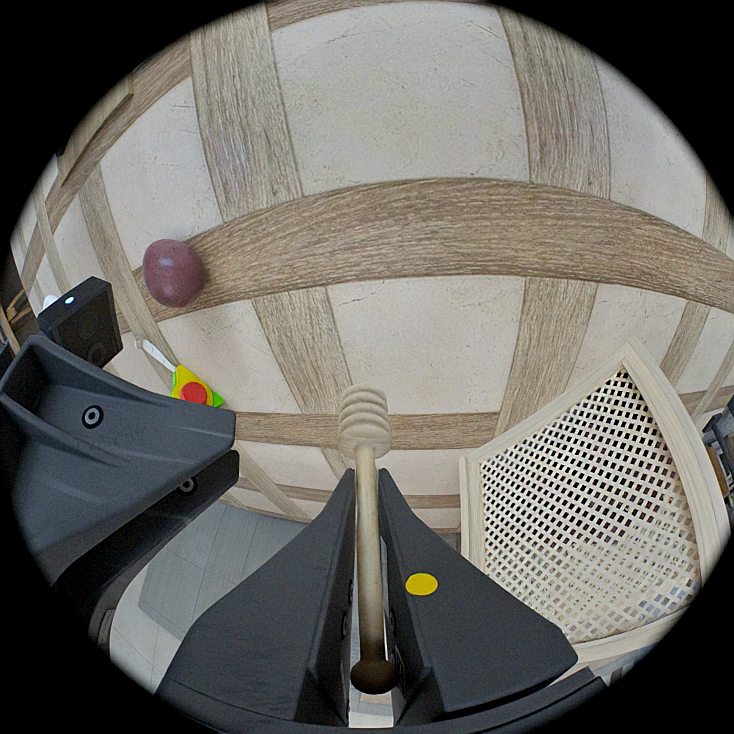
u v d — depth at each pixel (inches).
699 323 5.99
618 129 2.92
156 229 7.21
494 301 8.32
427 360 10.41
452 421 12.72
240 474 21.69
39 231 5.20
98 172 4.54
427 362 10.47
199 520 35.32
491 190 5.90
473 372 10.52
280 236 7.62
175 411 2.40
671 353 7.70
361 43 2.98
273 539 33.22
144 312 10.18
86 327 2.65
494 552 9.57
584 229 5.86
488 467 13.59
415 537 1.99
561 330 8.54
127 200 6.04
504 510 10.55
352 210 6.92
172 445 2.13
